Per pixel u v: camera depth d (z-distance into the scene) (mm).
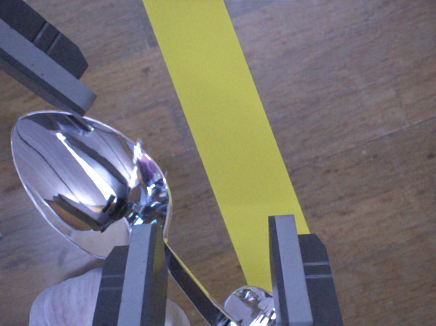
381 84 231
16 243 229
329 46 231
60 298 197
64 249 230
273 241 148
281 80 230
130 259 146
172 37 230
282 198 230
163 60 230
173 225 230
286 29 231
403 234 231
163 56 230
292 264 141
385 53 231
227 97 230
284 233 150
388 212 231
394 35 231
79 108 145
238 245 230
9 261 229
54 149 199
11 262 229
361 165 231
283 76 230
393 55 231
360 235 230
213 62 230
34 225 230
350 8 231
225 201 230
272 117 230
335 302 136
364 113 231
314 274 143
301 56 231
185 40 230
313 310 135
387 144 231
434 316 230
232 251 230
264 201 230
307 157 230
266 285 230
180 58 230
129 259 146
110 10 230
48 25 139
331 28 231
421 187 231
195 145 230
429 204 231
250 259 230
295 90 230
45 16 230
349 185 230
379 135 231
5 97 230
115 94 230
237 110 230
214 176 230
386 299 230
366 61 231
